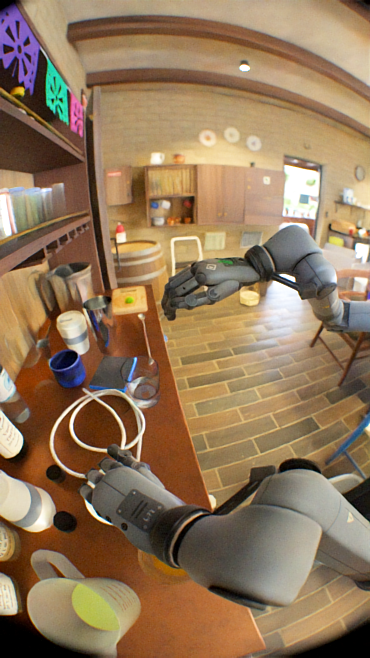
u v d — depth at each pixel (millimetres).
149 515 146
